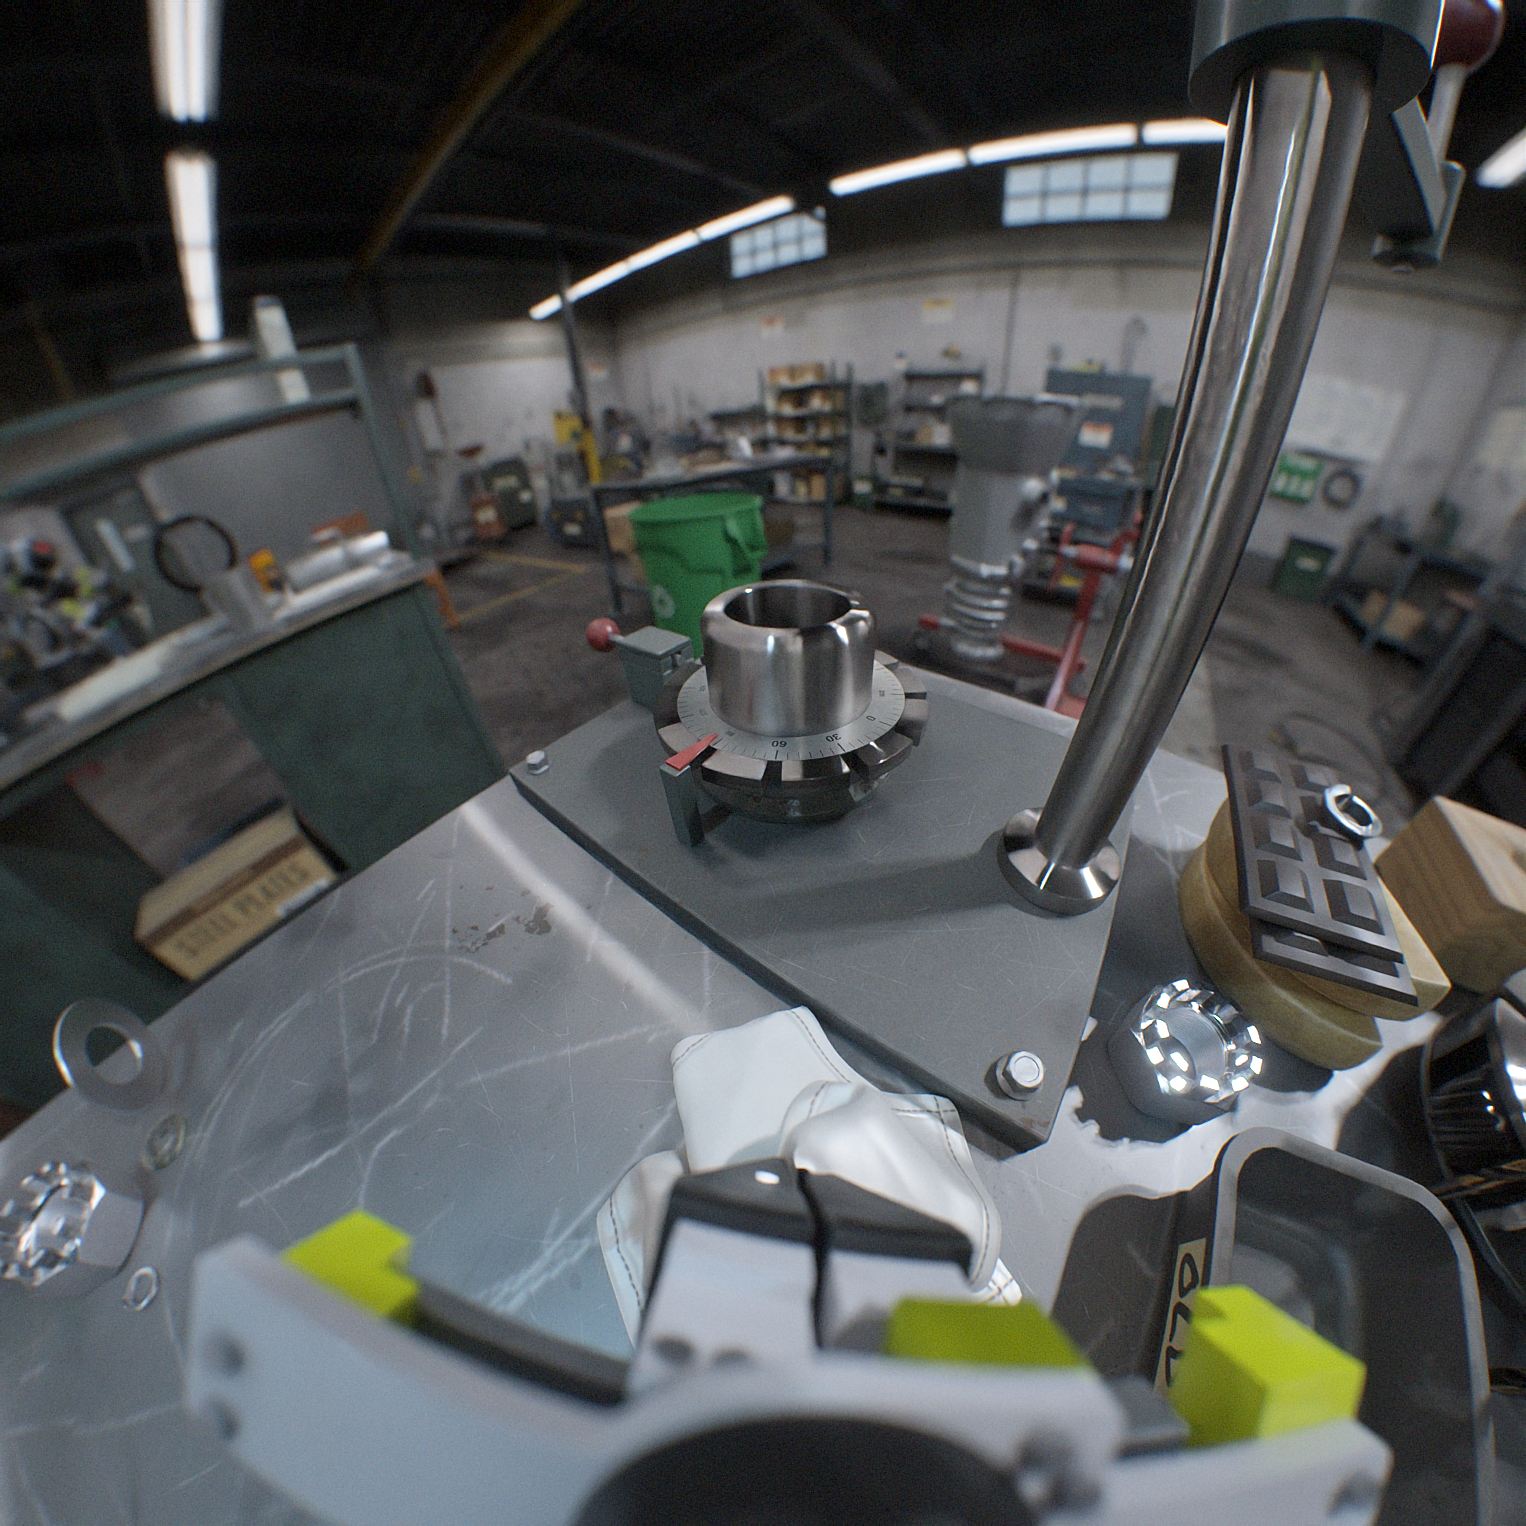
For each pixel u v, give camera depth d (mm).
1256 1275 92
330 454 4607
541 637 2943
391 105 1885
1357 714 1883
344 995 193
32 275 1103
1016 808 251
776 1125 140
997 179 3087
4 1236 65
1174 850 238
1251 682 2154
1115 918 209
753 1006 193
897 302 4366
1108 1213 120
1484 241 1262
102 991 698
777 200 3119
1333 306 2187
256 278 3129
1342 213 51
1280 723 1814
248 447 3857
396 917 230
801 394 5717
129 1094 125
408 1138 147
